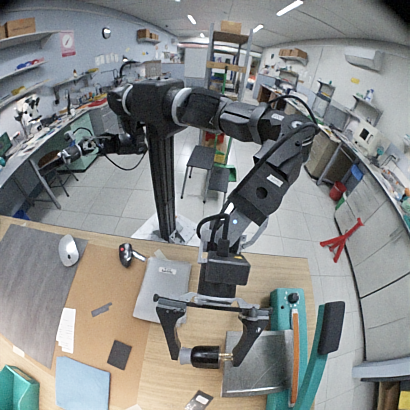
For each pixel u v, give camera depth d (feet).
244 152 8.168
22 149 3.420
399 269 2.458
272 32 8.211
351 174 6.184
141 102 1.159
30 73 2.747
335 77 5.699
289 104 9.031
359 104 4.671
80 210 5.329
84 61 5.192
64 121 4.452
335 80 5.807
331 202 6.669
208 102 0.982
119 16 4.993
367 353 2.634
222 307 0.759
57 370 0.745
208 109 1.005
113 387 0.782
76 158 1.502
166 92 1.078
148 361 0.937
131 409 0.702
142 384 0.832
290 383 0.723
